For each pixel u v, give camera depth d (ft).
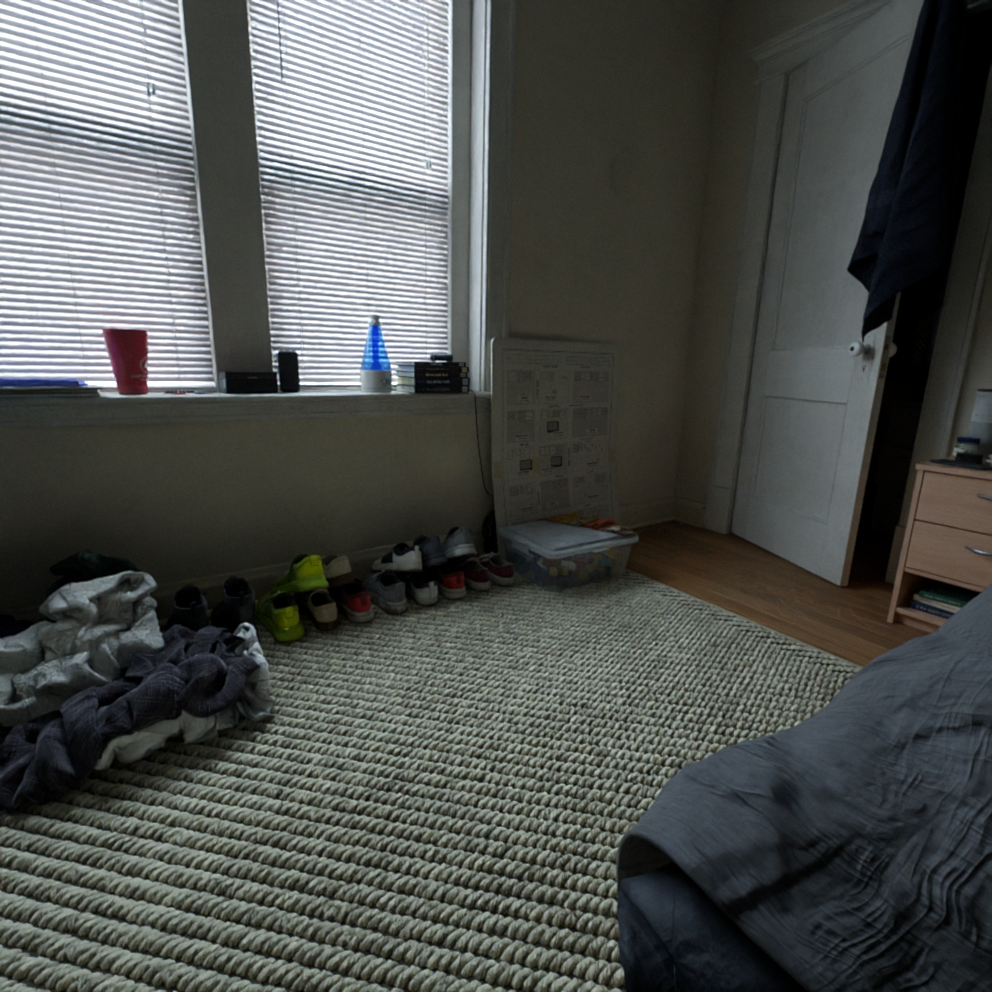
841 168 6.794
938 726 1.252
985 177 5.978
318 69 5.720
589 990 2.403
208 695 3.924
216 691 4.021
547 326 7.615
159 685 3.695
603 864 3.005
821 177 7.108
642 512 9.456
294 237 5.924
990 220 5.970
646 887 1.355
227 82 5.272
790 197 7.604
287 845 3.113
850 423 6.696
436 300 6.973
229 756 3.769
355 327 6.476
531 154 6.930
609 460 8.705
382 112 6.149
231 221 5.524
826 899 1.121
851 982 1.029
